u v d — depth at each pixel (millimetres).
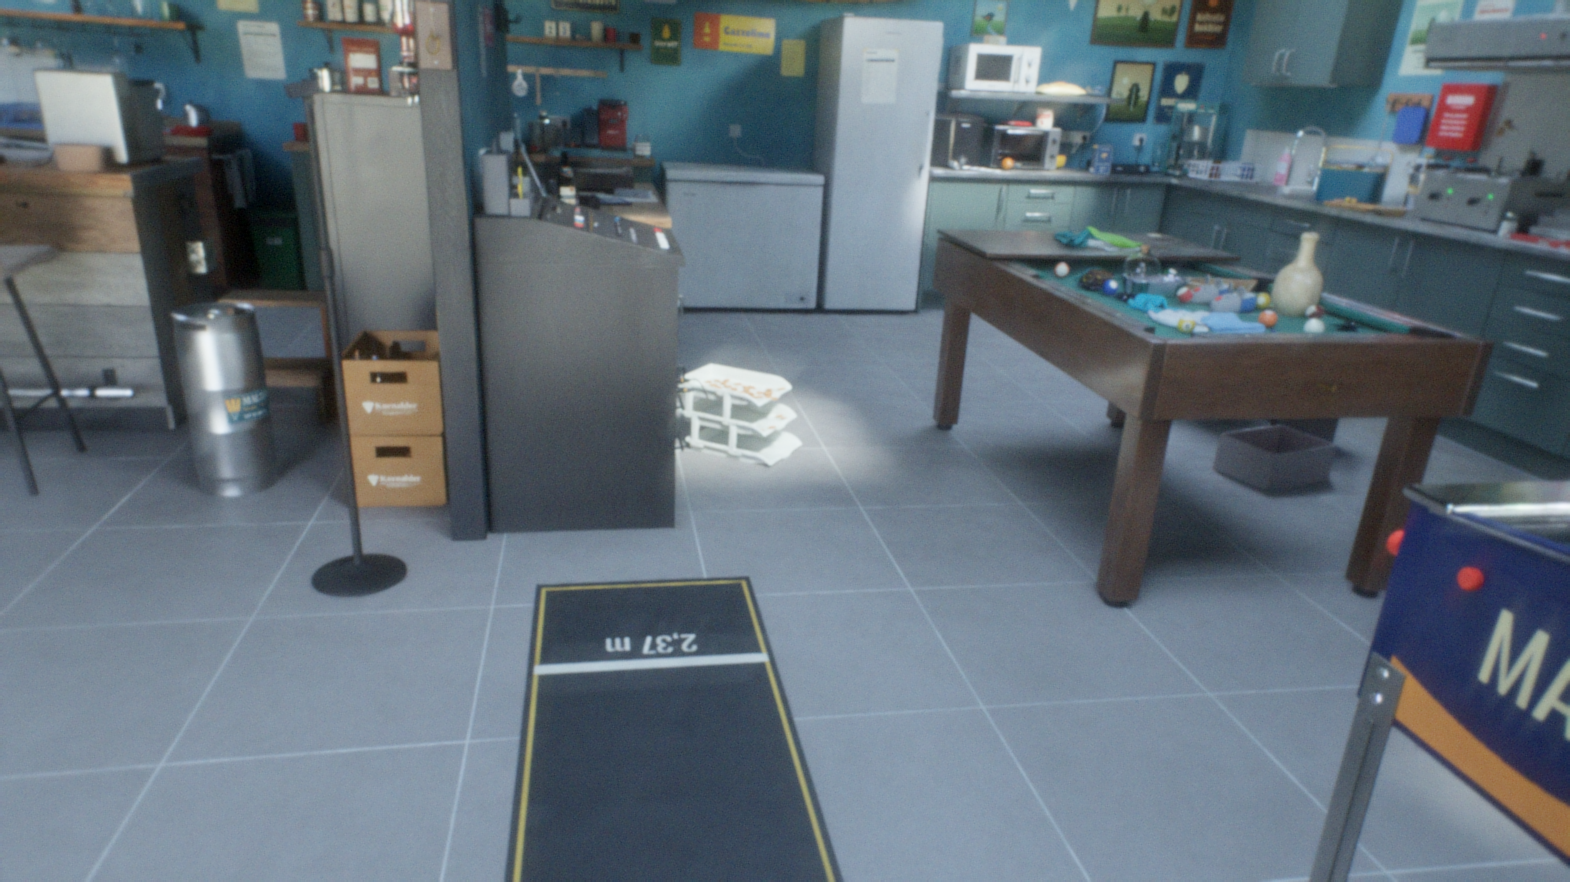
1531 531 1391
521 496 3201
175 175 3922
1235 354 2678
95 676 2418
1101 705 2505
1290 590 3148
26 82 5794
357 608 2758
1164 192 6604
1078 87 6850
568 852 1944
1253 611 3007
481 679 2472
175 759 2155
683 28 6284
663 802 2086
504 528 3228
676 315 3086
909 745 2312
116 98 3651
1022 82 6402
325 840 1954
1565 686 1161
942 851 2003
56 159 3684
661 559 3117
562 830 1998
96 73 3616
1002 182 6388
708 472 3811
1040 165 6598
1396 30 5564
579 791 2105
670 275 3040
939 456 4104
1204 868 2004
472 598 2837
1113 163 6650
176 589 2810
